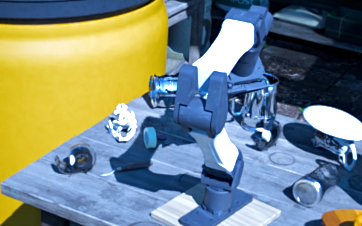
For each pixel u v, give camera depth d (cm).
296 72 471.3
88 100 240.9
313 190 182.7
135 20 246.3
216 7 524.5
